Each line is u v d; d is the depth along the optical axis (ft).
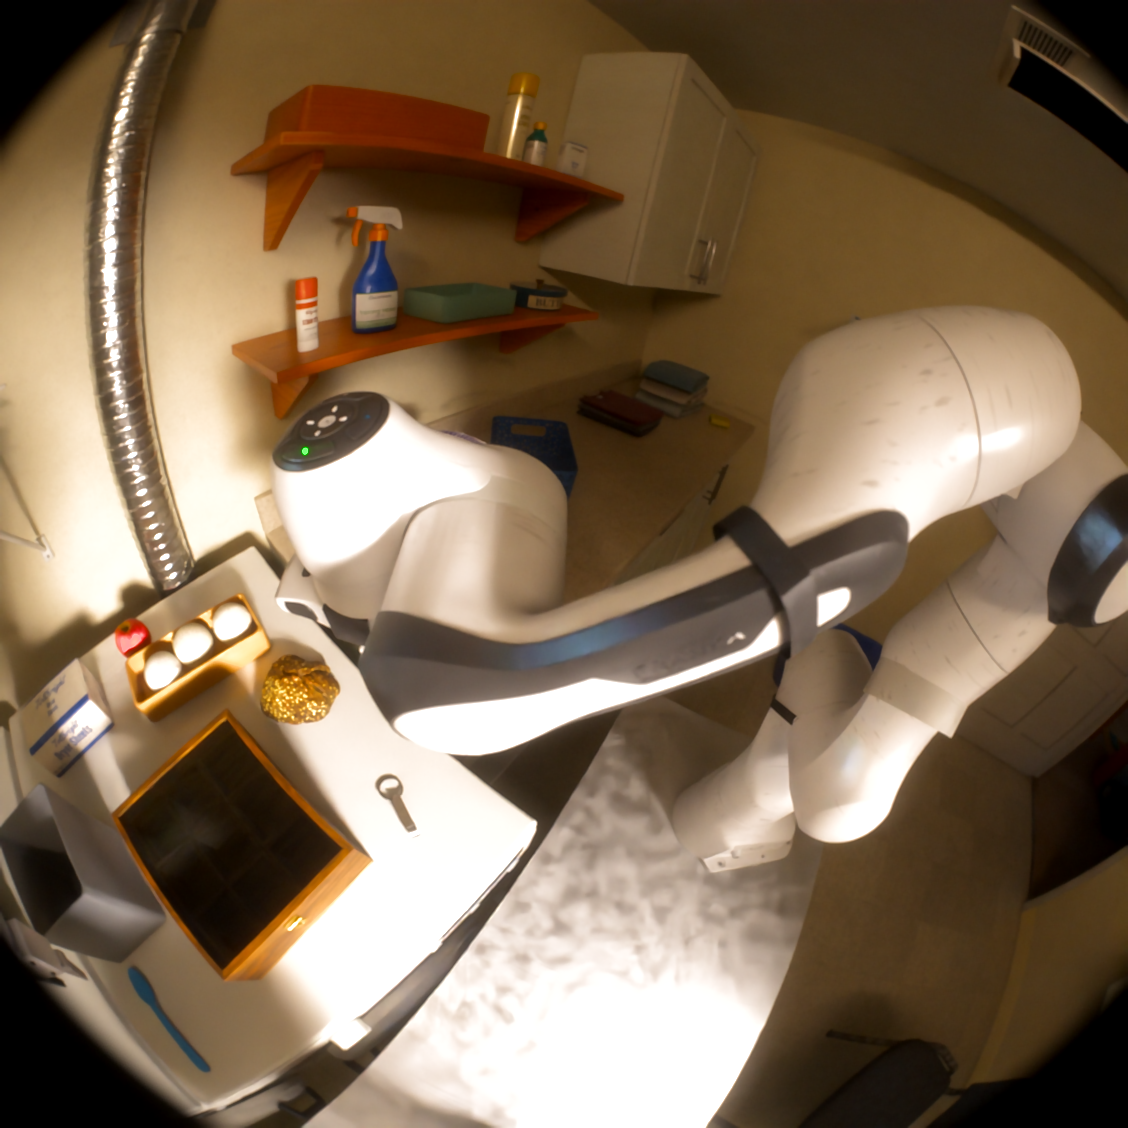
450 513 0.699
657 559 5.038
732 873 1.722
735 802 1.544
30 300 0.533
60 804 0.472
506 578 0.642
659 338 6.274
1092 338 2.449
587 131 2.692
